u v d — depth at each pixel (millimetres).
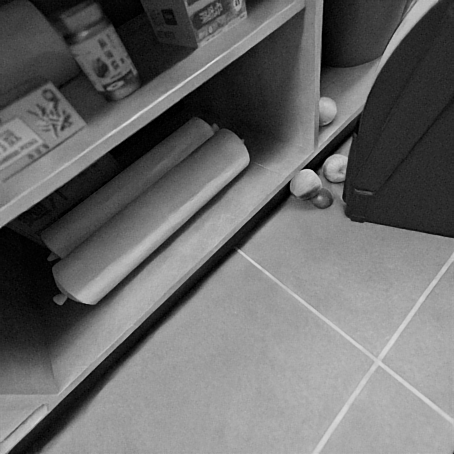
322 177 713
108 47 320
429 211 483
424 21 286
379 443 376
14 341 452
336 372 438
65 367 467
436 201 458
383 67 334
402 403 393
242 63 591
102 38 312
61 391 442
